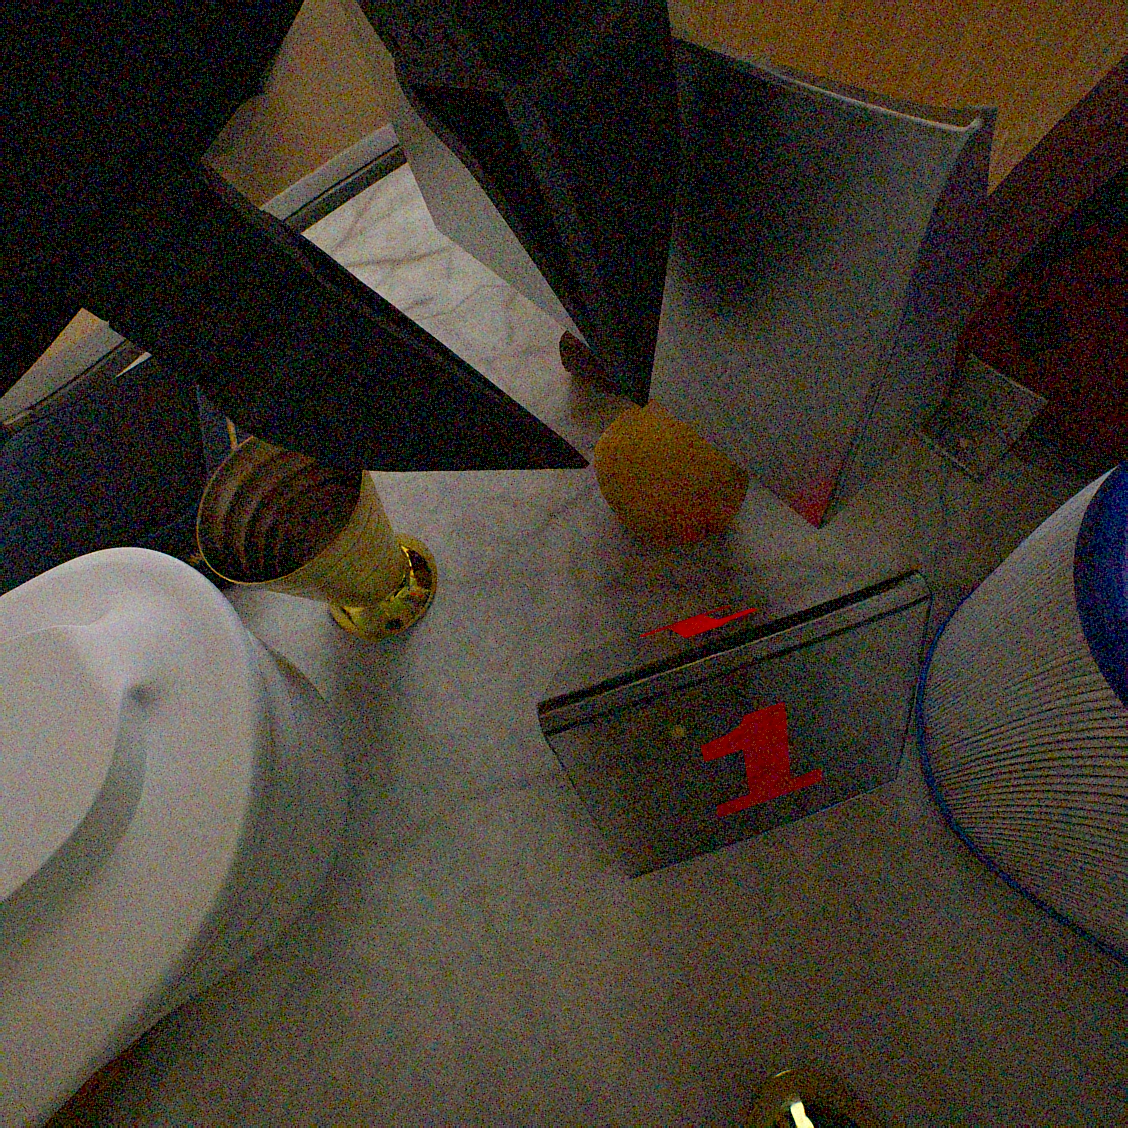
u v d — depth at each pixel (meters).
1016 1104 0.150
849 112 0.065
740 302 0.107
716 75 0.075
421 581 0.232
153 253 0.062
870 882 0.168
